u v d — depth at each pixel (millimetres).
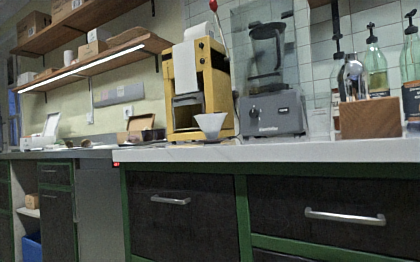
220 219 713
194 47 1054
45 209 1565
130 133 1544
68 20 1818
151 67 1648
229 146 661
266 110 896
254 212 655
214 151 688
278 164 618
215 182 720
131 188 924
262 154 611
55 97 2366
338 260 549
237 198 682
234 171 686
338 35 880
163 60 1150
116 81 1853
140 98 1712
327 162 557
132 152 876
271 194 629
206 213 740
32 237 1968
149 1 1647
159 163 843
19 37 2254
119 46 1458
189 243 777
